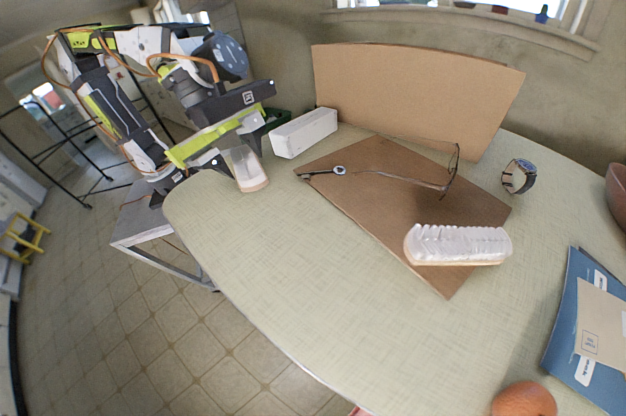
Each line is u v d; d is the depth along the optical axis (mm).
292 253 218
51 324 602
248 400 515
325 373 131
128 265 959
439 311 159
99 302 770
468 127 273
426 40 655
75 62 155
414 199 256
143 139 331
